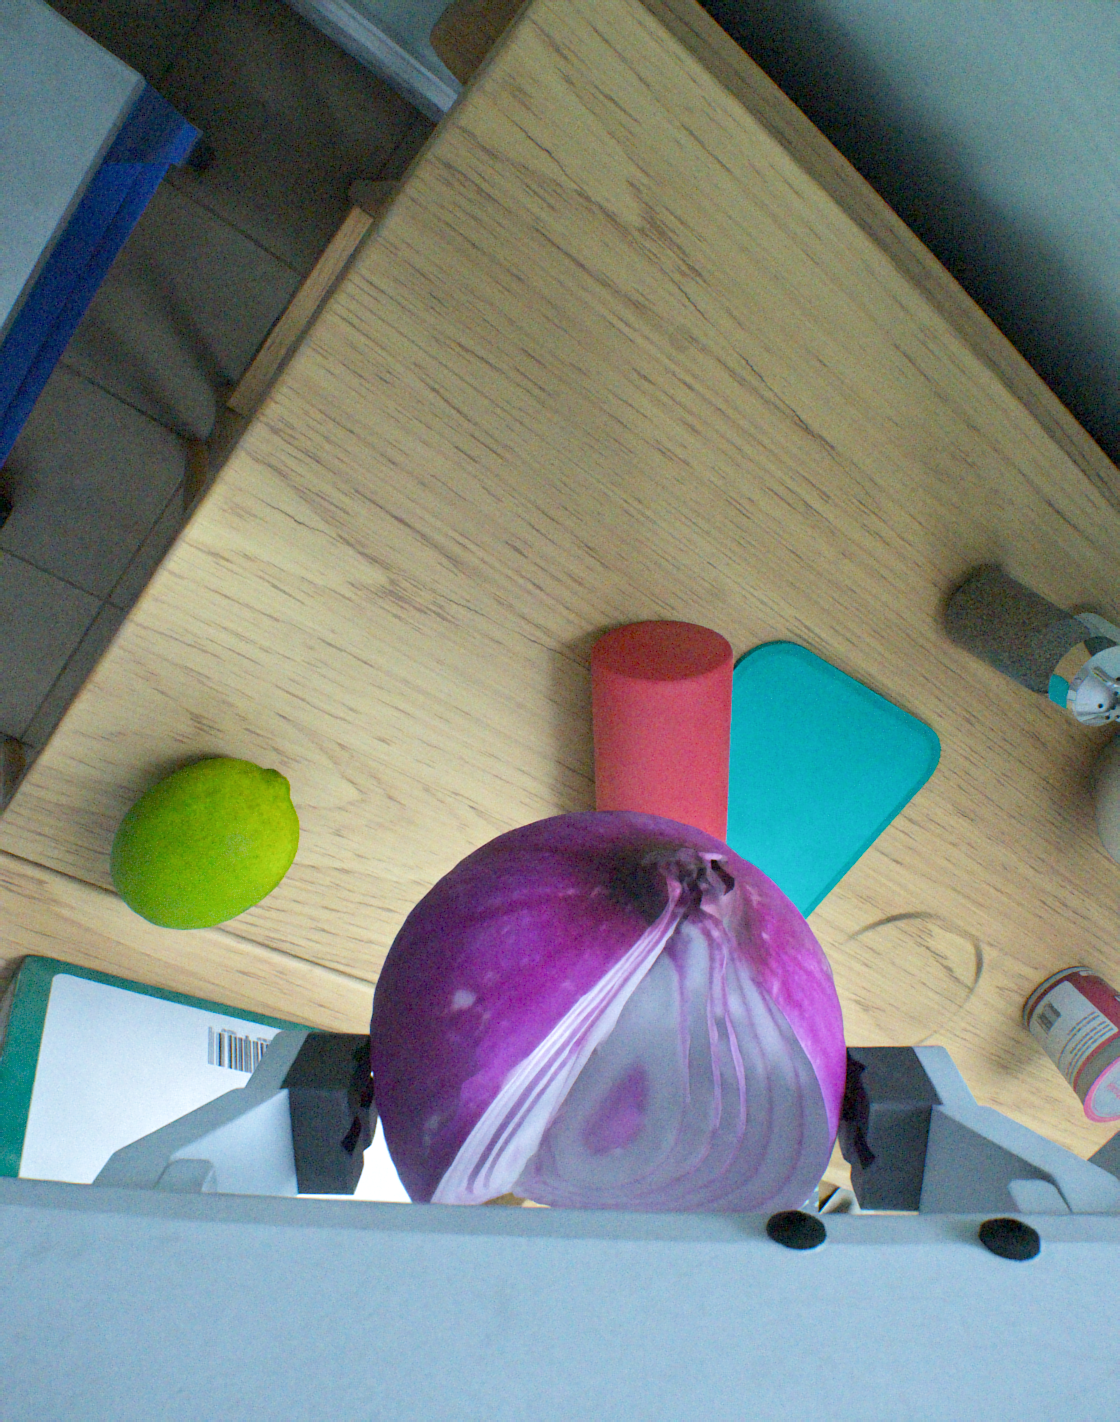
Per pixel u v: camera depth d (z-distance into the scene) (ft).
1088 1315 0.288
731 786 1.463
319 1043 0.493
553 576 1.234
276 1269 0.313
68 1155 1.077
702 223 1.079
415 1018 0.431
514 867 0.457
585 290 1.081
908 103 1.140
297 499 1.108
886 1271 0.308
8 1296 0.300
